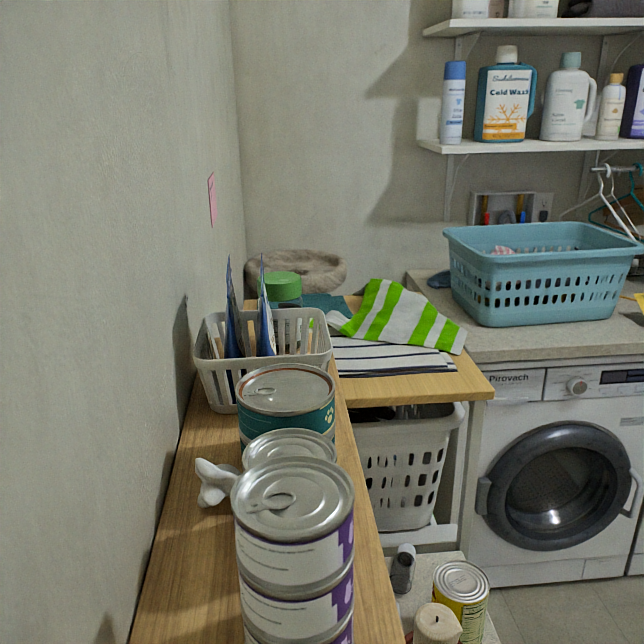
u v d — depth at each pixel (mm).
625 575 1873
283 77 1774
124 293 376
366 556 397
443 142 1691
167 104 571
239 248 1609
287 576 277
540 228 1757
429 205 1973
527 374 1506
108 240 346
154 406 447
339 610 299
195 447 523
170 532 422
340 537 282
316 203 1935
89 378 299
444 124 1672
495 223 2014
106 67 359
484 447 1593
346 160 1889
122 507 347
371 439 945
